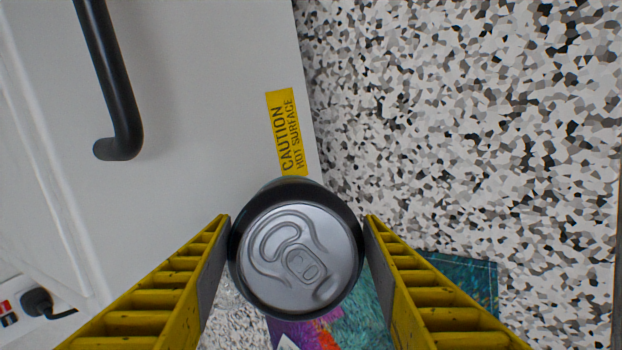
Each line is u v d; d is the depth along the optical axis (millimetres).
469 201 253
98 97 166
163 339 82
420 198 275
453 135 245
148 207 186
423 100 249
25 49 144
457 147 246
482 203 248
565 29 192
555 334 247
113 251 173
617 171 199
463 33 221
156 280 109
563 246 226
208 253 122
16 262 261
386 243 132
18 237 228
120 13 172
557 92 203
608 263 214
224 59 221
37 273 229
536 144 217
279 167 263
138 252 182
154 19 186
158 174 190
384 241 141
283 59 263
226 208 225
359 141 291
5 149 179
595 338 232
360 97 278
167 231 194
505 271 253
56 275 200
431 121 251
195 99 206
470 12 216
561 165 213
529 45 203
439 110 245
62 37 154
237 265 132
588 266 221
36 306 400
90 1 131
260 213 133
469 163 244
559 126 207
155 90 187
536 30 199
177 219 199
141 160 182
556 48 197
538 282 242
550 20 194
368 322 347
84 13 131
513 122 221
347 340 374
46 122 150
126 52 175
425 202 273
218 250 132
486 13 211
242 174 235
